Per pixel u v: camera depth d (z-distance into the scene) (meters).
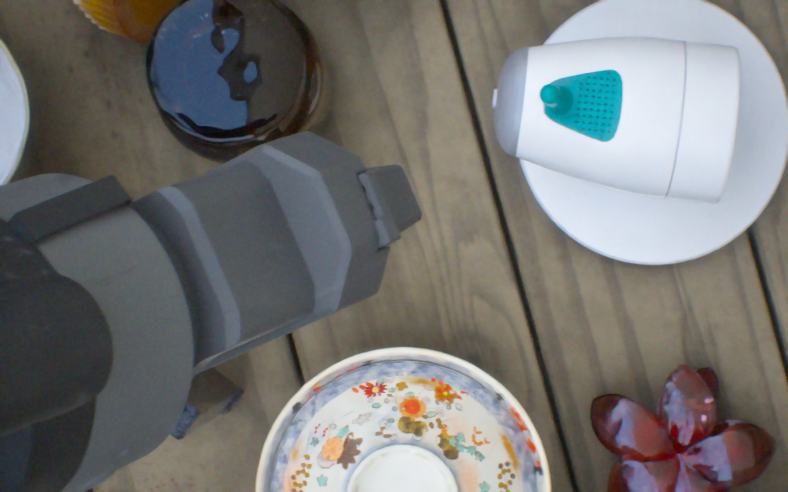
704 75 0.838
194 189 0.604
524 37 0.924
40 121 0.927
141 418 0.575
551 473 0.922
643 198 0.908
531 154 0.857
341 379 0.855
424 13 0.925
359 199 0.628
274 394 0.925
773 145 0.912
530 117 0.846
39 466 0.543
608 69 0.841
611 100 0.836
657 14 0.912
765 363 0.921
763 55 0.913
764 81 0.912
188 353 0.583
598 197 0.909
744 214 0.912
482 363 0.923
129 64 0.927
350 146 0.925
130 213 0.583
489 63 0.924
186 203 0.598
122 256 0.570
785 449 0.920
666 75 0.838
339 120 0.925
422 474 0.834
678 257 0.913
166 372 0.577
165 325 0.575
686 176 0.844
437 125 0.924
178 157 0.926
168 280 0.579
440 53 0.924
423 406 0.840
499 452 0.844
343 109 0.925
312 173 0.618
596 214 0.911
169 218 0.600
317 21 0.925
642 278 0.922
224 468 0.925
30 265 0.546
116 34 0.897
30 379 0.498
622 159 0.843
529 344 0.923
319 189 0.618
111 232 0.573
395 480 0.835
